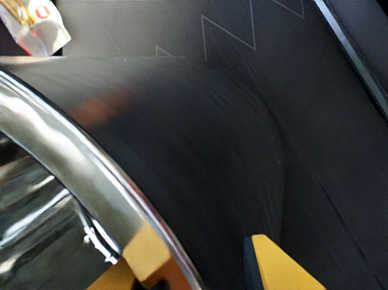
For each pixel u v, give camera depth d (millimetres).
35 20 299
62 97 111
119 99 133
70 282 266
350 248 285
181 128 145
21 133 79
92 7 313
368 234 283
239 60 298
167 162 118
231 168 158
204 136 156
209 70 259
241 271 121
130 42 308
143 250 75
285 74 293
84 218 303
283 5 295
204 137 155
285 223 291
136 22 308
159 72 193
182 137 140
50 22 302
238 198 147
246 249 99
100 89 132
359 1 289
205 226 112
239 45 298
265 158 214
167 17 305
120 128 114
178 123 147
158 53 305
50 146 78
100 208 77
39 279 254
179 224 101
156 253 74
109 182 76
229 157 163
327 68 290
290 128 292
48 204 280
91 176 76
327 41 290
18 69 119
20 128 79
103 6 312
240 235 132
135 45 308
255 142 211
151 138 123
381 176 283
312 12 292
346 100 288
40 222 271
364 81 263
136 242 75
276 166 237
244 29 298
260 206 169
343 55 289
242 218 141
